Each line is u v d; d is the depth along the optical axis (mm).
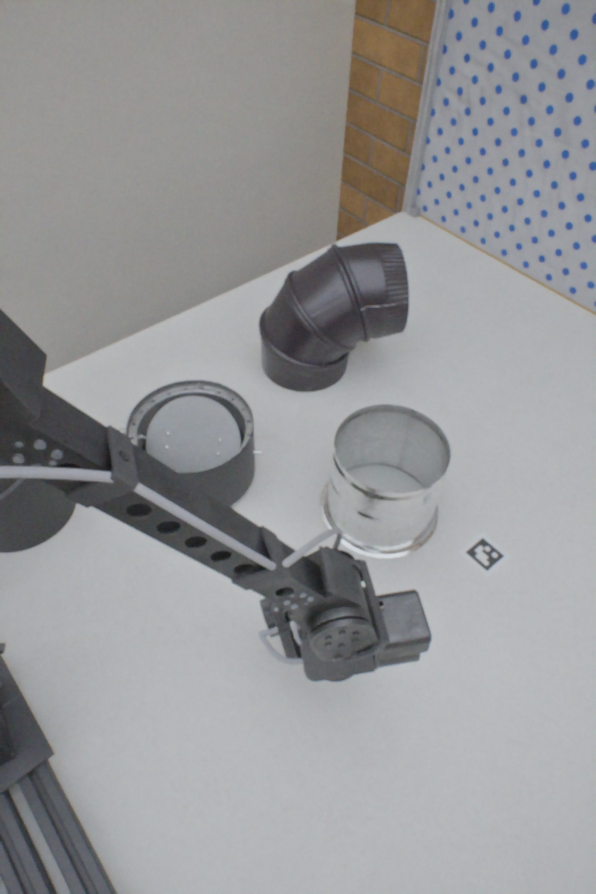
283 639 715
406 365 1132
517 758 714
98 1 1086
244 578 471
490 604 834
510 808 682
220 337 1169
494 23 1125
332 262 971
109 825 663
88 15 1088
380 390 1089
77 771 694
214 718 732
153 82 1226
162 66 1218
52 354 1453
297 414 1047
